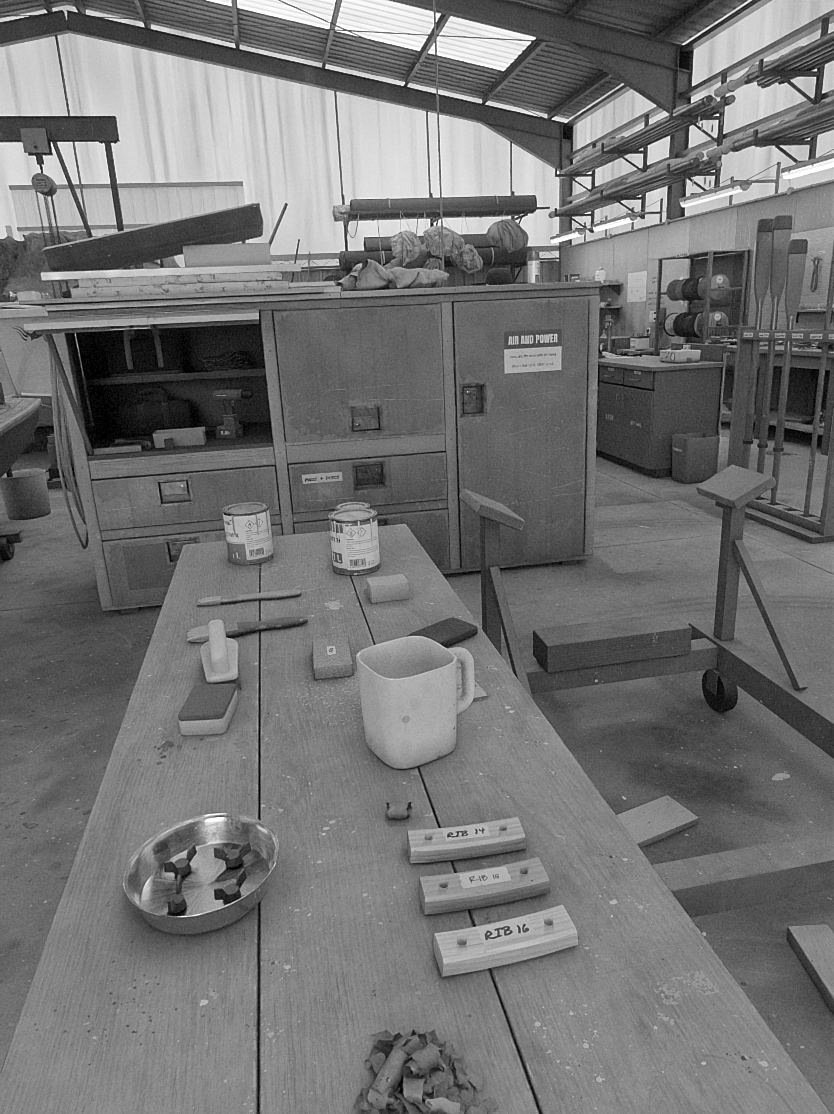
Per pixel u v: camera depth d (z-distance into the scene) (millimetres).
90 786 2400
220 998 649
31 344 7596
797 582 3825
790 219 4569
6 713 2889
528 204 13012
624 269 11685
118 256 3435
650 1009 621
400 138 13214
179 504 3688
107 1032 623
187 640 1369
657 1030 603
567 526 4124
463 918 723
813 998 1555
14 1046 614
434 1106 542
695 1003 624
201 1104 561
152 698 1181
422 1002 637
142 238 3424
